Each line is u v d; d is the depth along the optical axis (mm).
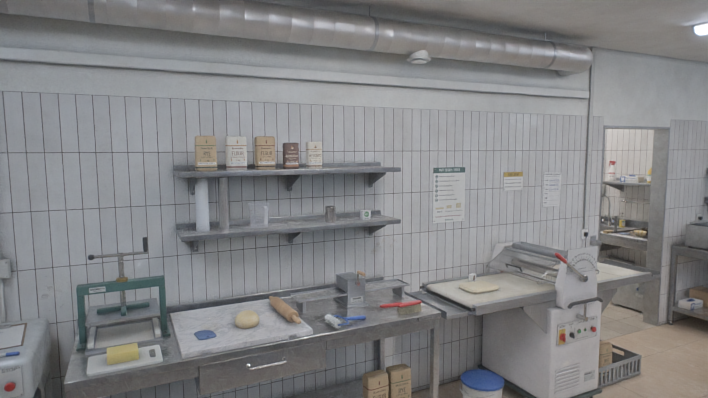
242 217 2908
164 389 2791
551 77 3961
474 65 3594
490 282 3429
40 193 2432
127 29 2543
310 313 2748
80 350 2249
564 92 3988
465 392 3212
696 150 4979
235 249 2905
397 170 3033
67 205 2490
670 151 4780
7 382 1911
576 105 4123
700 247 4699
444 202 3577
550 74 3953
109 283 2337
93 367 2039
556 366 3204
